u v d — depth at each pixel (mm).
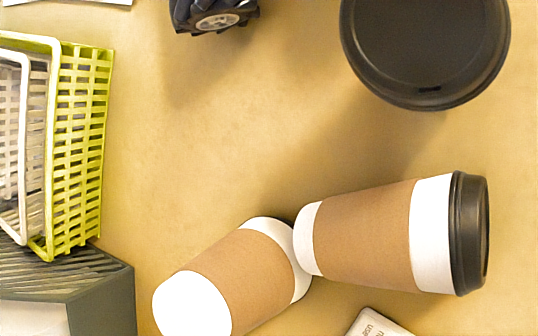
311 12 256
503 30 118
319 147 268
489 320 230
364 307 270
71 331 309
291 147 277
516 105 207
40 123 309
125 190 363
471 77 121
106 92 352
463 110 222
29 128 299
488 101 214
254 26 276
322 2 251
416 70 132
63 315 317
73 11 369
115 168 365
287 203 285
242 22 268
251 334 320
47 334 293
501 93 210
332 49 253
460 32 123
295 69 267
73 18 370
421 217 187
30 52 384
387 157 248
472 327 236
